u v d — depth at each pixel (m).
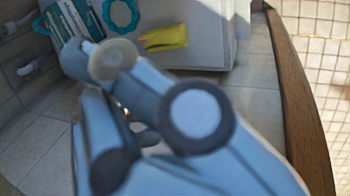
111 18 0.436
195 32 0.389
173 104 0.056
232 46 0.411
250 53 0.607
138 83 0.062
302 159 0.240
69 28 0.373
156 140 0.153
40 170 0.335
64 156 0.361
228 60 0.402
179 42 0.376
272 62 0.537
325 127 1.278
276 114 0.364
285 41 0.580
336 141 1.300
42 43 0.581
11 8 0.451
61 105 0.529
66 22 0.366
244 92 0.441
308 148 0.252
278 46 0.554
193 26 0.383
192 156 0.053
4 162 0.362
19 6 0.474
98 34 0.442
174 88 0.058
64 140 0.401
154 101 0.060
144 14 0.403
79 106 0.084
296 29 1.004
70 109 0.502
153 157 0.051
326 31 0.929
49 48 0.610
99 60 0.068
